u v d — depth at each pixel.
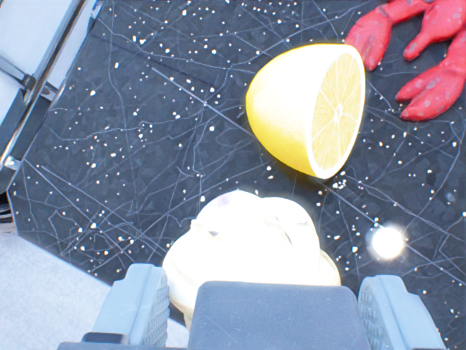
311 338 0.110
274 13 0.347
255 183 0.330
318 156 0.288
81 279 1.385
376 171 0.320
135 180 0.343
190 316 0.208
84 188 0.348
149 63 0.355
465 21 0.317
